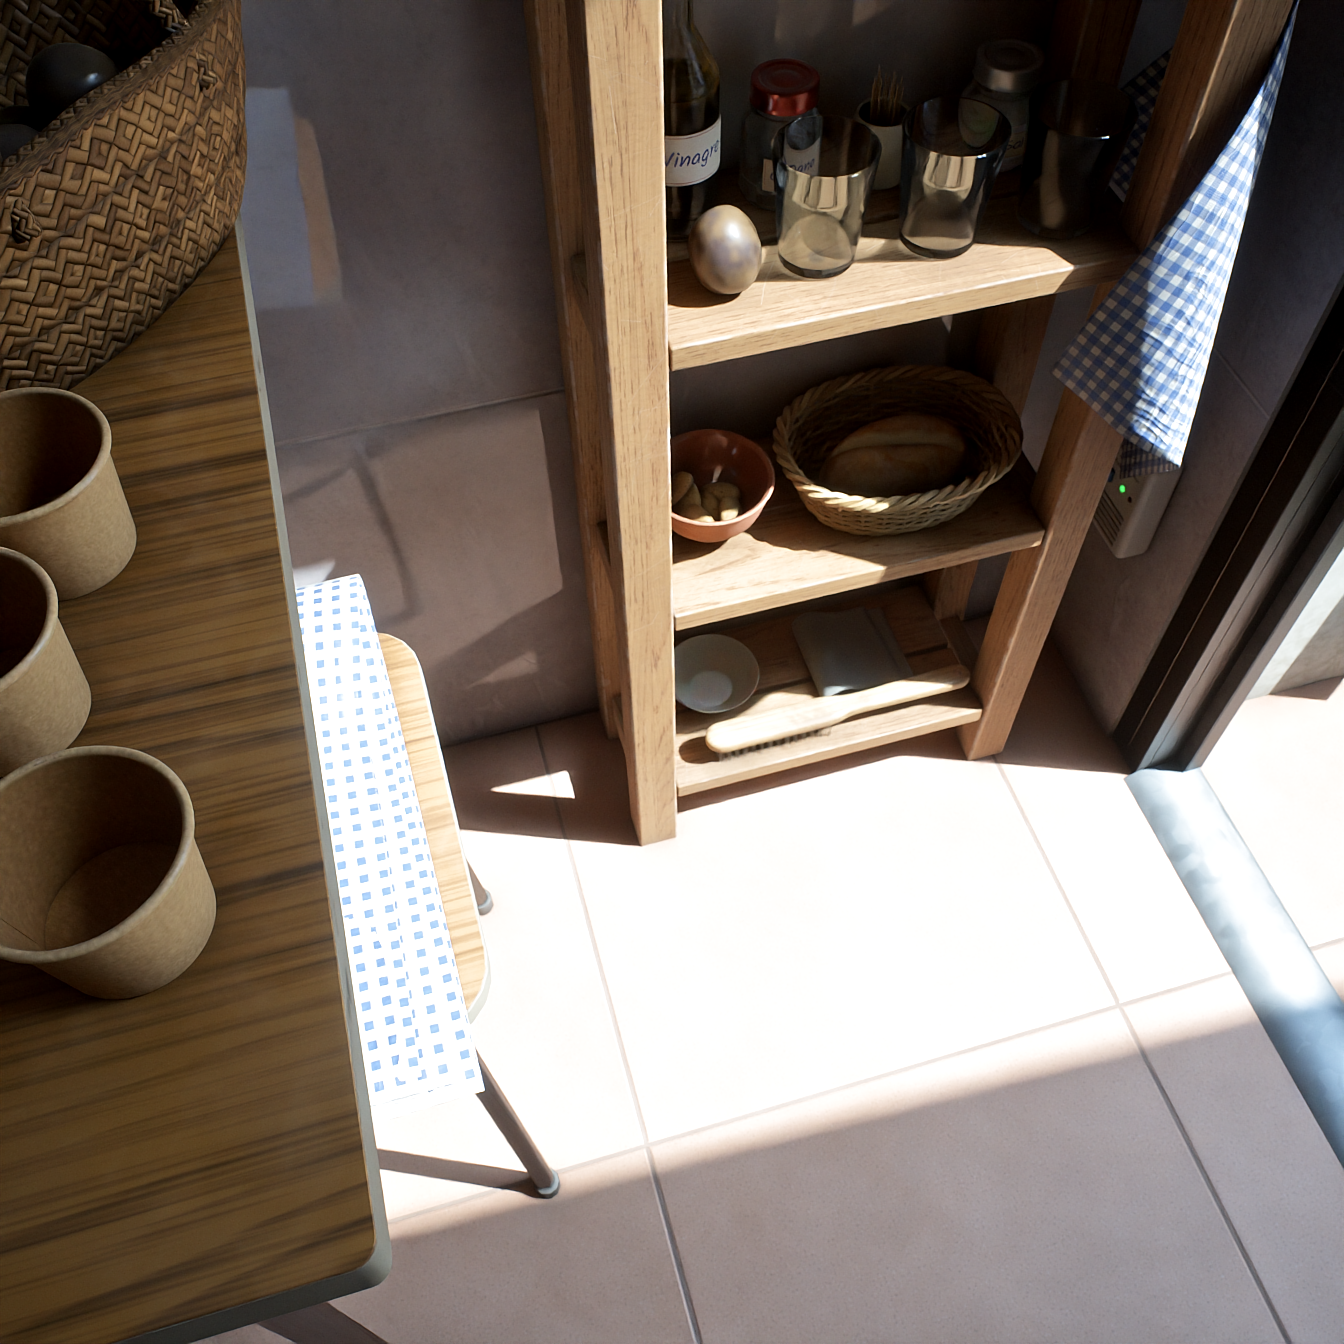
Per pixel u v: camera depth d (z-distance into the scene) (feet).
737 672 4.203
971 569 4.245
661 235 2.304
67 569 1.639
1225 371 3.330
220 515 1.772
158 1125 1.295
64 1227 1.240
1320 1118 3.695
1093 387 2.845
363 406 3.168
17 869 1.358
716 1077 3.792
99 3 2.182
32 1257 1.225
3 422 1.668
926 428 3.392
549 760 4.431
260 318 2.885
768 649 4.290
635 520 2.909
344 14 2.407
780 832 4.259
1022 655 3.911
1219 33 2.302
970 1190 3.600
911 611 4.375
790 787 4.357
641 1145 3.682
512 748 4.461
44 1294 1.206
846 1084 3.775
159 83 1.767
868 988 3.944
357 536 3.526
